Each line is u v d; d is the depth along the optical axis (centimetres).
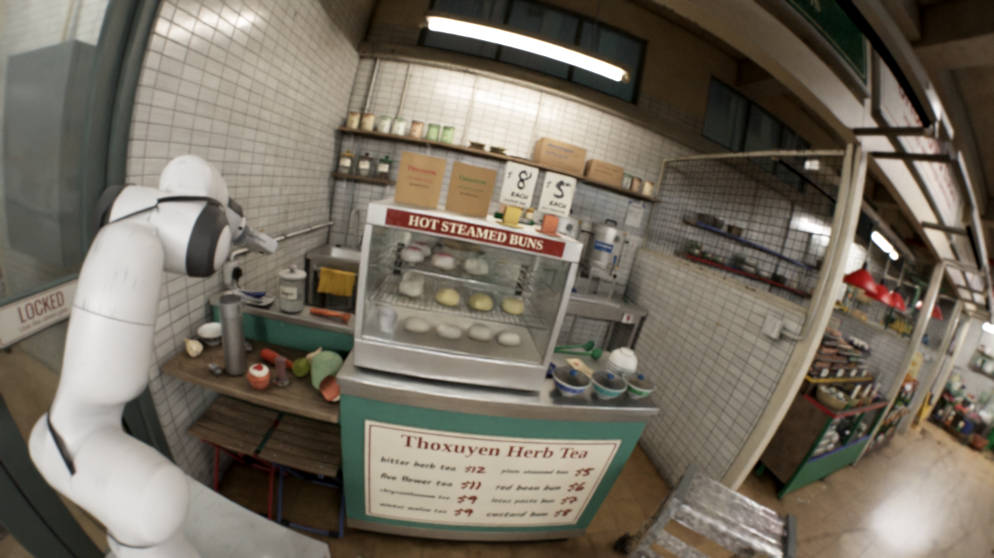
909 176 88.8
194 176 34.9
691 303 187.9
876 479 148.3
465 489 100.1
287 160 143.5
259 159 118.1
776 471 159.4
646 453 196.8
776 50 66.8
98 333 17.9
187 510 21.4
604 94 223.1
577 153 216.4
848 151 86.8
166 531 17.5
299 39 115.0
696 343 177.0
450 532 107.9
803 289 305.4
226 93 82.8
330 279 194.4
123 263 20.7
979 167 95.3
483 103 216.8
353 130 193.3
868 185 280.3
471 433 93.6
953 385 220.8
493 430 94.2
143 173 57.1
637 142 236.5
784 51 67.0
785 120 242.4
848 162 87.4
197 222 31.5
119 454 17.6
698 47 215.9
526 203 84.8
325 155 190.5
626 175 229.2
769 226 273.6
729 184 255.4
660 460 181.3
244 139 103.0
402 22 191.5
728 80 226.6
